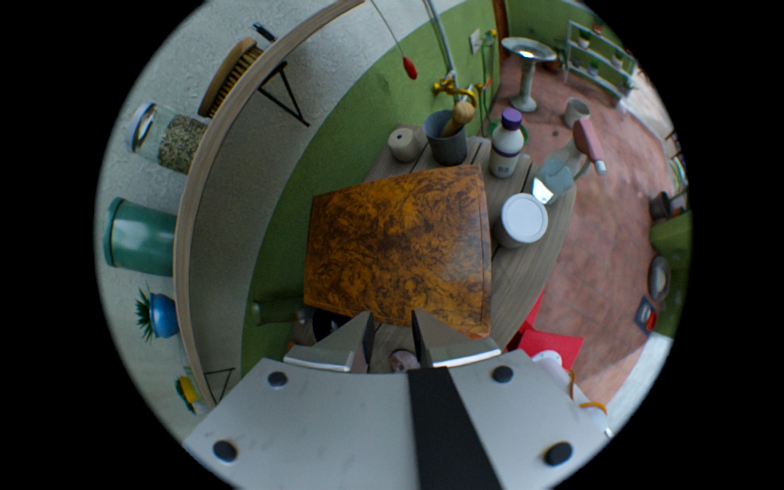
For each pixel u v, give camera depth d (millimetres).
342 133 371
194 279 201
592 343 532
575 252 768
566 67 723
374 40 256
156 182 89
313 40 174
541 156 960
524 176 307
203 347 225
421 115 565
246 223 282
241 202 256
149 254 62
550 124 926
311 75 228
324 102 289
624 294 457
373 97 373
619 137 513
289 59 174
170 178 113
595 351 490
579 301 687
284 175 311
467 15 346
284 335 517
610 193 632
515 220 225
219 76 70
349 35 211
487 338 55
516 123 185
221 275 262
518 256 291
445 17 306
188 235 90
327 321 410
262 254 343
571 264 772
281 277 419
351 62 266
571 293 733
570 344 243
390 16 219
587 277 688
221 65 60
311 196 394
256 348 411
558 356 246
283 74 119
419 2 211
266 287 385
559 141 887
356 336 74
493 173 332
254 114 196
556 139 900
